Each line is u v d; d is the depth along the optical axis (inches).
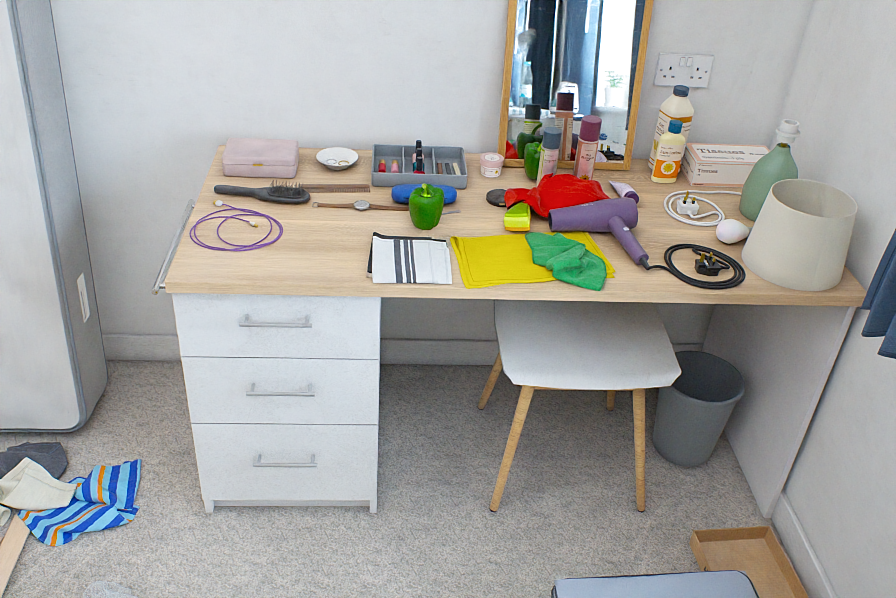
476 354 107.32
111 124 88.22
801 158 86.42
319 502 87.56
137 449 92.93
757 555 85.87
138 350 104.28
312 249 73.37
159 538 83.36
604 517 88.93
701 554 83.78
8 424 91.30
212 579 79.86
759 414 91.70
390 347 105.99
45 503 84.97
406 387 104.06
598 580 68.78
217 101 87.38
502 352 81.16
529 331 84.86
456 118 89.76
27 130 76.88
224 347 73.58
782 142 79.32
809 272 71.77
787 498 87.57
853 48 77.18
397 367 107.11
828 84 81.43
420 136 90.72
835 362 79.16
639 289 71.25
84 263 89.56
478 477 92.53
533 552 84.67
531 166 85.14
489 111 89.50
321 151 87.33
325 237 75.14
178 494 88.07
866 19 75.18
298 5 82.30
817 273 71.82
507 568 82.89
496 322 84.92
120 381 101.86
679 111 85.75
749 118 91.45
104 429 95.13
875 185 73.29
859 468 74.85
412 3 82.74
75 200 86.55
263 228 75.78
